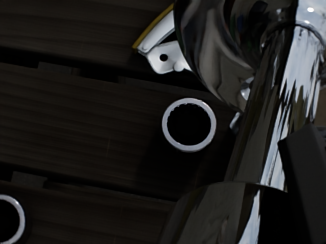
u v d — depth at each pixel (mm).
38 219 449
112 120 465
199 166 460
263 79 164
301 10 182
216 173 460
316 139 114
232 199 119
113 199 805
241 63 205
